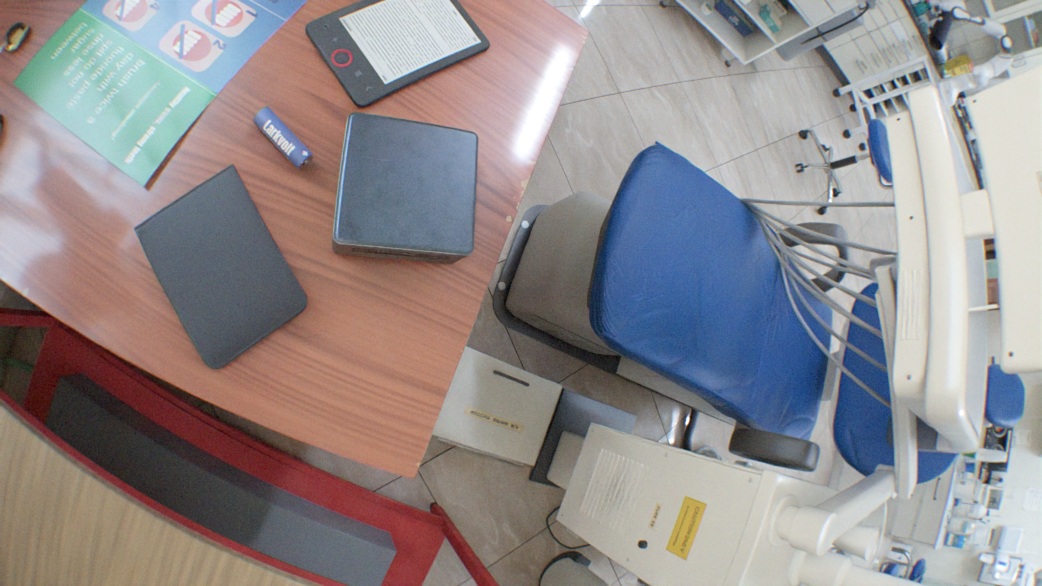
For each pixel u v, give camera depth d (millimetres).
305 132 341
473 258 398
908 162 408
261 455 796
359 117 312
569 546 1250
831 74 2517
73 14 232
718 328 850
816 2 1231
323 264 342
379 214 315
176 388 845
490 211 408
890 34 1891
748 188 1766
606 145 1422
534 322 1139
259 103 324
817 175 2126
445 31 395
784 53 2076
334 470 992
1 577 216
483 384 1011
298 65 339
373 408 350
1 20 183
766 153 1874
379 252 337
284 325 325
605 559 1304
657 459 731
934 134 356
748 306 900
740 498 544
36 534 265
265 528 697
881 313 508
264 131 315
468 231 343
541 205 1280
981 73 1364
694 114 1649
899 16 1727
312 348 333
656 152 847
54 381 597
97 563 301
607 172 1413
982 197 290
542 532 1215
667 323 800
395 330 364
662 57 1607
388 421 354
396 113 376
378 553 785
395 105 376
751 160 1803
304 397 327
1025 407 2027
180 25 288
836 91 2413
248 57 318
